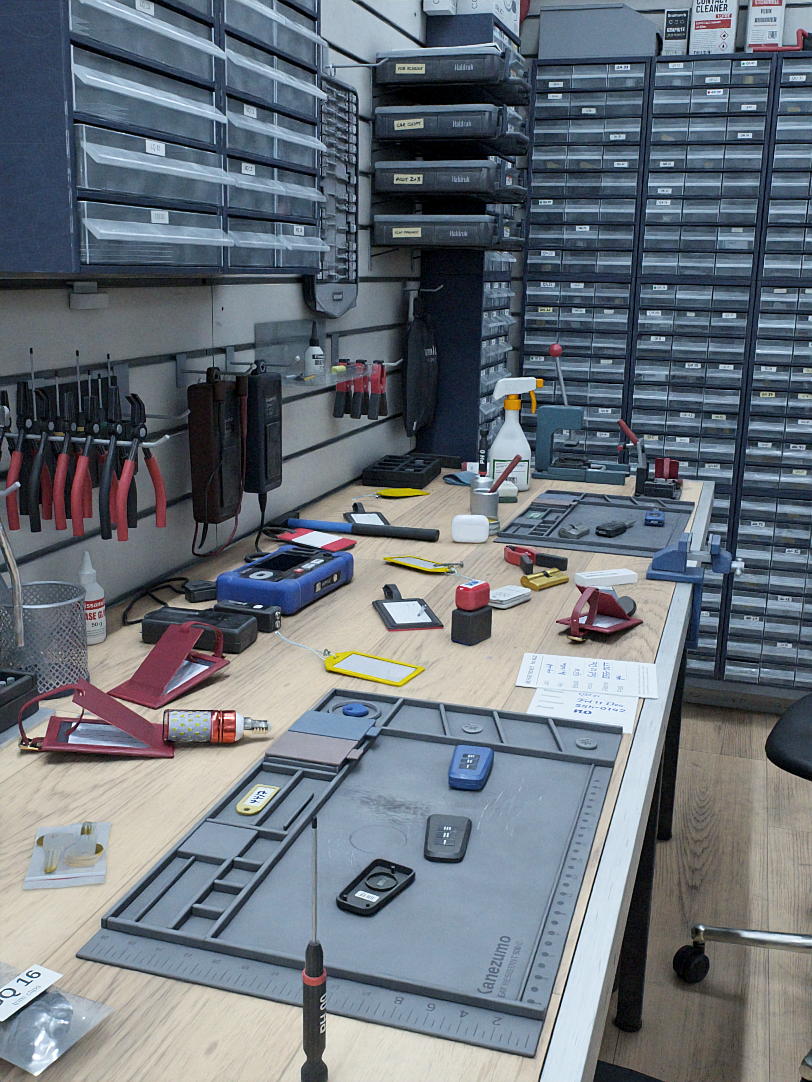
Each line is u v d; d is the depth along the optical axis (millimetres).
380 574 1595
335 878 794
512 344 3244
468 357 2571
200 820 858
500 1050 625
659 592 1534
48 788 927
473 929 736
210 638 1257
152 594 1452
